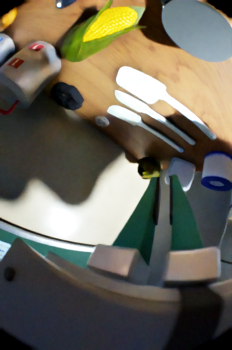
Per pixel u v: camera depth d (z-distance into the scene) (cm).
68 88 24.8
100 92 25.6
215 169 24.3
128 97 23.1
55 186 38.3
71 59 12.3
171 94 18.4
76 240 43.8
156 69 14.6
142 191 63.9
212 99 14.0
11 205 28.9
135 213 5.7
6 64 8.4
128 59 14.6
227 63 6.2
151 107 24.4
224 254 68.1
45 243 34.0
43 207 35.9
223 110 14.2
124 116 30.4
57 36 10.4
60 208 39.7
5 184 27.5
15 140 28.6
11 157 28.4
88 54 11.7
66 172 40.3
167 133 30.7
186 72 12.4
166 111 23.4
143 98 20.9
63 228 40.5
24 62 10.4
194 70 11.2
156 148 41.2
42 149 34.6
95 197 47.8
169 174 39.6
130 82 18.6
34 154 33.1
